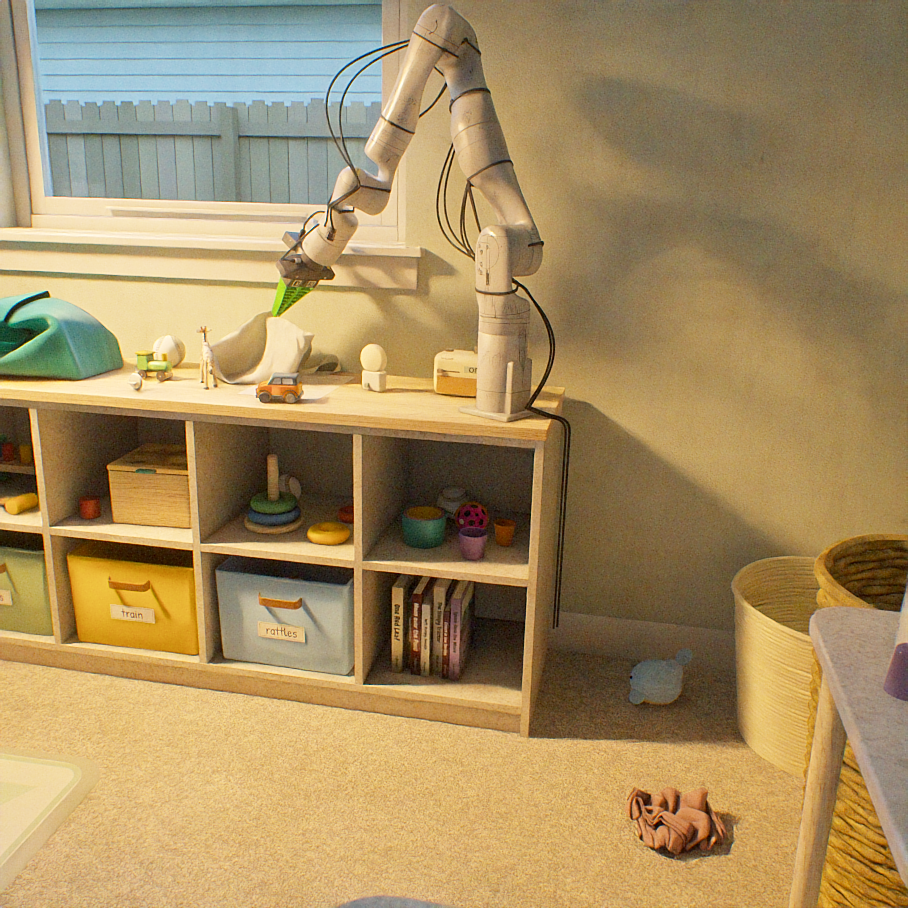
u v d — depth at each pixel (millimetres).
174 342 1956
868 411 1795
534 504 1590
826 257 1734
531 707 1744
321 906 1300
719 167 1731
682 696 1878
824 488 1853
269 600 1762
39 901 1295
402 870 1374
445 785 1574
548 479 1703
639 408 1887
